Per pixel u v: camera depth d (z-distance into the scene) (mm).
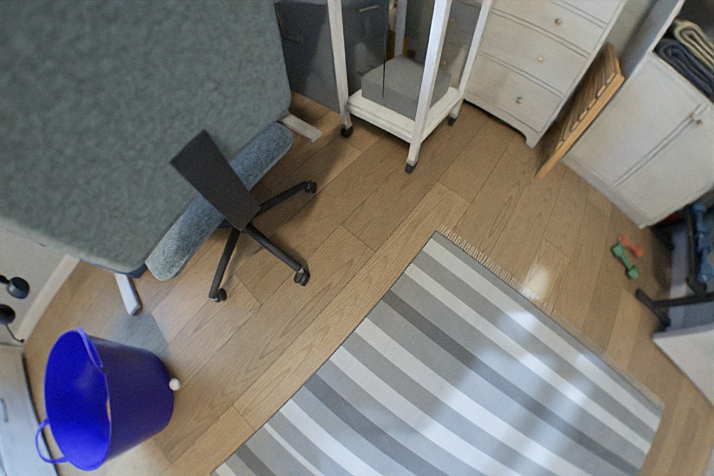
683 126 463
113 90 142
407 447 569
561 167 1073
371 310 782
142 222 249
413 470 529
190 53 193
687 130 456
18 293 247
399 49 1006
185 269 851
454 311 771
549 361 660
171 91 201
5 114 59
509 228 915
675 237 822
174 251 399
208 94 248
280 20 530
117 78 139
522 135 1175
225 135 315
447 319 760
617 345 649
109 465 413
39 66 69
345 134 1114
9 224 87
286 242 905
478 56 976
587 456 459
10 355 433
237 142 345
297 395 651
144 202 240
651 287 739
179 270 412
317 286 827
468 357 697
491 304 774
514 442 542
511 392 627
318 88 1181
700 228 509
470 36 921
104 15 94
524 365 666
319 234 919
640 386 543
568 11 549
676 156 550
